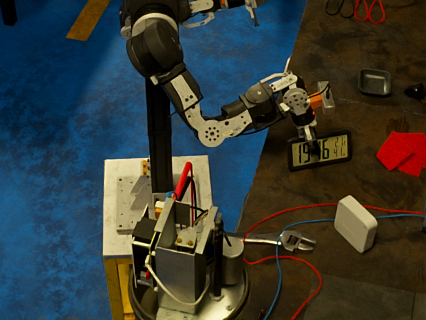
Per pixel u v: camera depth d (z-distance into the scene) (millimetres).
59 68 3605
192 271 1141
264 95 1890
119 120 3385
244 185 3149
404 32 2456
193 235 1172
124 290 2647
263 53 3672
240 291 1248
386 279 1850
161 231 1147
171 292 1192
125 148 3279
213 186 3146
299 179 2056
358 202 2005
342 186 2040
